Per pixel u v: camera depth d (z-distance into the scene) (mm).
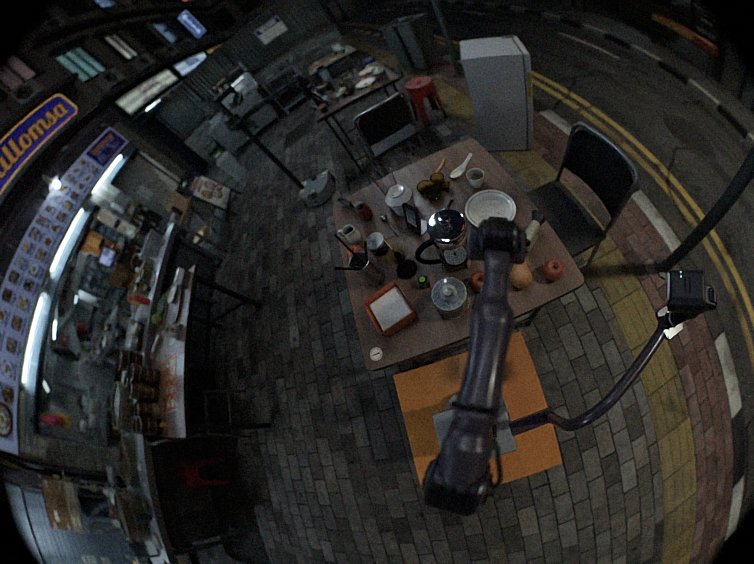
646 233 1027
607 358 975
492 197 798
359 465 1342
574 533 646
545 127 1637
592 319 1087
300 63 3639
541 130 1644
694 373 617
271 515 1398
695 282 164
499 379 213
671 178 960
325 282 1991
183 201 2484
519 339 770
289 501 1401
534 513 823
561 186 969
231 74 3313
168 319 1555
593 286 1138
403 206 807
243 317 2306
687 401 593
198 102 3639
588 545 555
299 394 1713
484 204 808
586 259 1205
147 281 1892
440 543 944
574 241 868
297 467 1493
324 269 2049
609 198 704
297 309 2017
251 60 3311
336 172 2525
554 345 1147
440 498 193
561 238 900
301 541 1225
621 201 634
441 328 728
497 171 837
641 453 660
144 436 1169
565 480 834
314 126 3323
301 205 2554
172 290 1648
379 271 836
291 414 1681
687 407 579
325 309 1893
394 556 989
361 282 911
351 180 2352
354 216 1055
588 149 700
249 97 3517
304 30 3078
